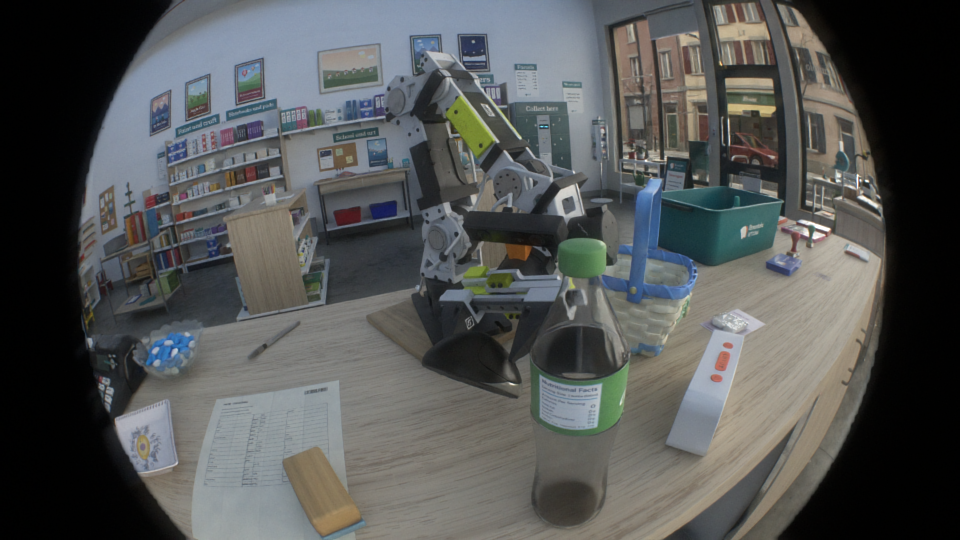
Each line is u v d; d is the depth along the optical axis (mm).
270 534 252
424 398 475
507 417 429
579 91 6372
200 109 4345
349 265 4218
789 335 479
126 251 2732
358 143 5437
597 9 5877
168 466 270
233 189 4913
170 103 4058
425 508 307
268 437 394
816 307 534
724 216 747
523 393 470
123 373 405
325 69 4918
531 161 480
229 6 3929
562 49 6046
